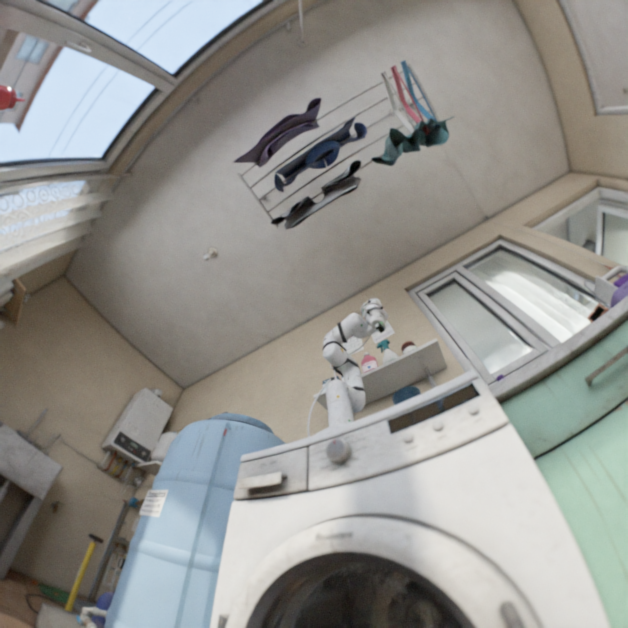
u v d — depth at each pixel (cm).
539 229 129.4
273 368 196.5
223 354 249.4
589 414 25.8
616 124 66.5
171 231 178.0
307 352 184.9
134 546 43.1
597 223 117.6
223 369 257.0
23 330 139.6
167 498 55.3
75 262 189.9
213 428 78.4
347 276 199.0
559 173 134.8
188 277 200.9
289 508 37.0
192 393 258.7
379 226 175.4
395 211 168.5
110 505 138.8
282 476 42.4
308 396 146.0
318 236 181.2
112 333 229.3
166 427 231.1
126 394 212.3
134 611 26.6
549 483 23.9
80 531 105.4
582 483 20.0
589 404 26.7
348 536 24.7
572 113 95.3
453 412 33.7
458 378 37.8
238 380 216.6
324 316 212.2
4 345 119.5
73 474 127.8
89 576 87.1
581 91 76.1
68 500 112.5
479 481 24.0
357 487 34.0
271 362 206.1
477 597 11.9
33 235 94.7
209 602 32.9
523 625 6.6
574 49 58.0
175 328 232.1
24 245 106.7
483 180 149.3
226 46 97.2
